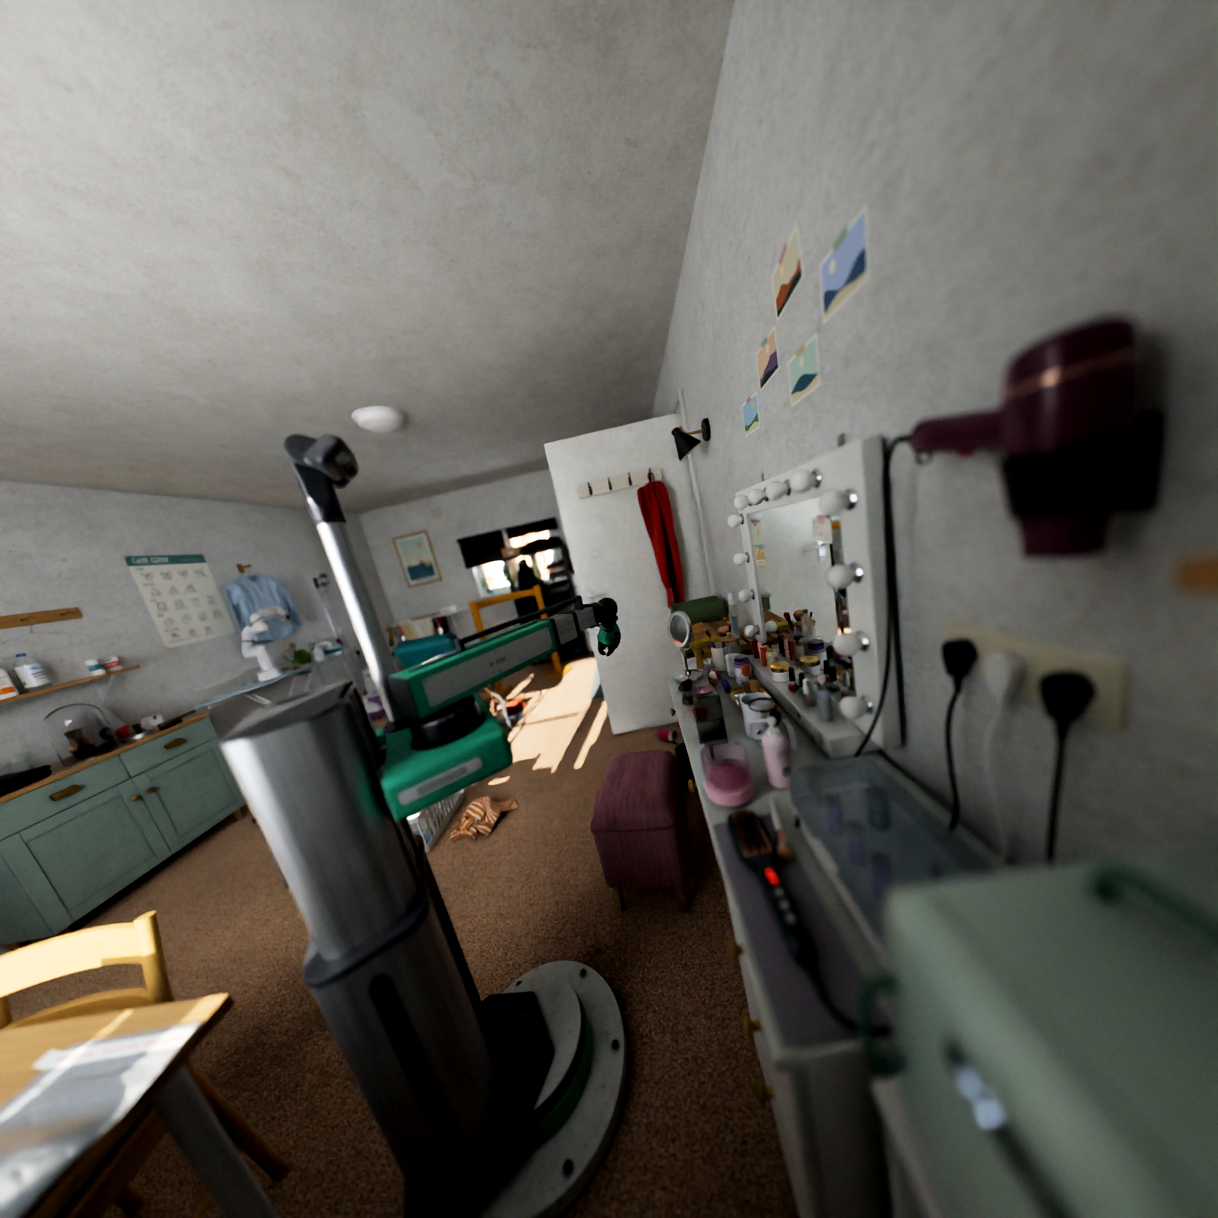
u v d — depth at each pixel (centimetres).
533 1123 84.6
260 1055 118.9
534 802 213.2
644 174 119.4
